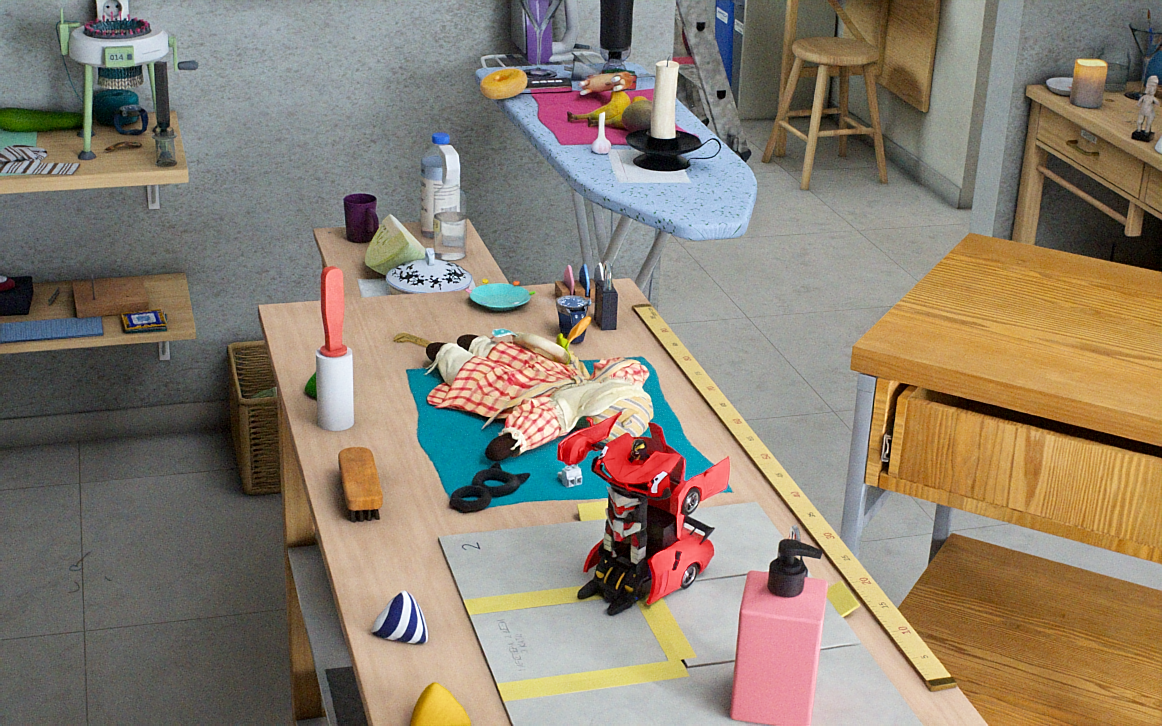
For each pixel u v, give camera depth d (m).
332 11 3.670
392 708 1.632
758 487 2.061
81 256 3.746
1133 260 4.513
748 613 1.572
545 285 2.631
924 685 1.694
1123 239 4.476
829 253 5.196
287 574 2.646
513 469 2.081
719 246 5.218
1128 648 2.428
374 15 3.699
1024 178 4.274
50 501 3.655
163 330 3.520
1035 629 2.468
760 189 5.729
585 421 2.165
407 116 3.814
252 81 3.687
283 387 2.270
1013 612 2.509
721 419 2.216
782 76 5.953
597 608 1.798
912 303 2.262
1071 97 4.034
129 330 3.500
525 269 4.048
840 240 5.304
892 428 2.161
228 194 3.778
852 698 1.664
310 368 2.328
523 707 1.635
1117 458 2.002
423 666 1.698
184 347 3.900
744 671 1.598
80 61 3.289
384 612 1.735
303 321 2.473
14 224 3.675
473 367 2.257
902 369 2.106
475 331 2.461
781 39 6.378
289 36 3.668
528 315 2.521
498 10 3.768
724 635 1.759
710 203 2.856
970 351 2.123
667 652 1.727
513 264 4.035
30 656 3.127
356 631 1.750
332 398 2.141
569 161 3.038
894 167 6.005
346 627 1.757
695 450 2.143
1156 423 1.966
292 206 3.829
